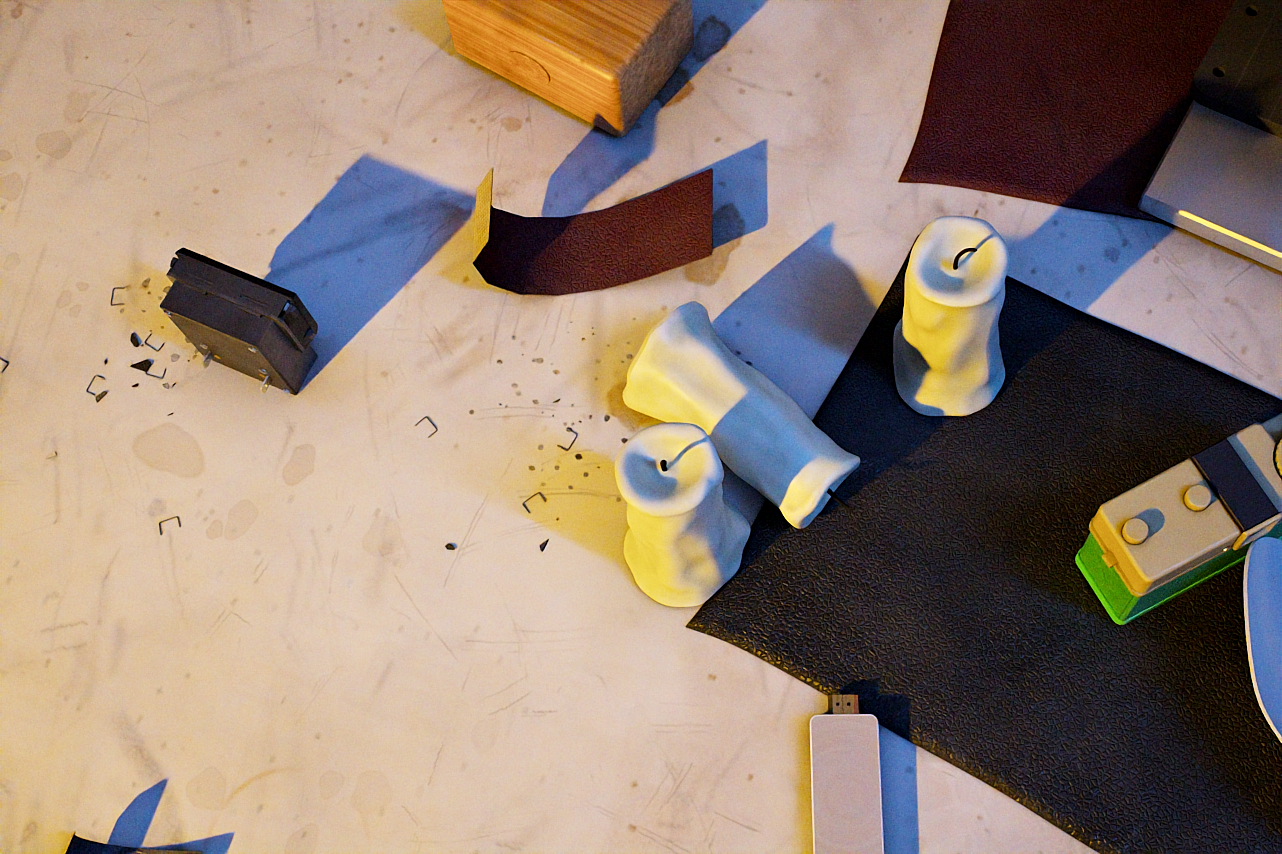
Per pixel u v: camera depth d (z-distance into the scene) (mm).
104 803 790
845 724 752
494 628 799
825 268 848
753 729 768
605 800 764
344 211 891
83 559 836
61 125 931
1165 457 792
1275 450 707
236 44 938
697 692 777
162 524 838
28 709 810
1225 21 841
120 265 895
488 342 854
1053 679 760
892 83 883
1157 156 848
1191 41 870
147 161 917
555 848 759
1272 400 796
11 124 935
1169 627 763
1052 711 755
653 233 856
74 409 867
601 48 840
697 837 754
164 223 901
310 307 873
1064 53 877
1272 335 809
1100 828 735
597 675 785
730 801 758
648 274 849
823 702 769
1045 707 756
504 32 858
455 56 919
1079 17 883
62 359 878
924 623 776
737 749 766
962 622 774
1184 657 757
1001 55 880
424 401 846
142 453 853
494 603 804
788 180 869
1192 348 811
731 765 763
